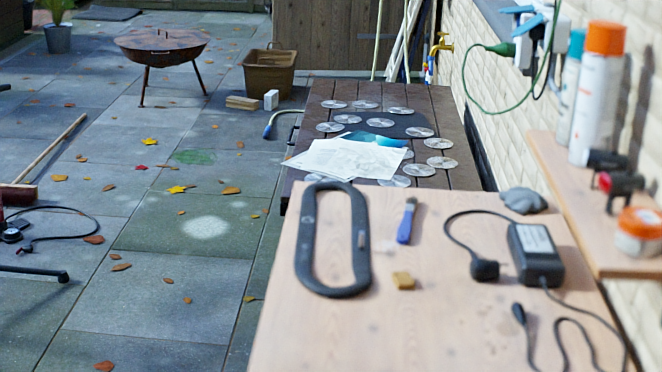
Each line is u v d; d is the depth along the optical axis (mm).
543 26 1706
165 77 5517
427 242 1448
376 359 1104
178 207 3546
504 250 1428
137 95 5114
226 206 3578
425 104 3142
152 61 4776
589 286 1312
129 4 7858
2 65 5749
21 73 5548
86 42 6477
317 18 5538
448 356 1115
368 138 2728
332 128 2803
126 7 7871
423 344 1142
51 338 2540
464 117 3433
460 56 3672
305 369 1075
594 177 1148
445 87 3387
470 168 2518
